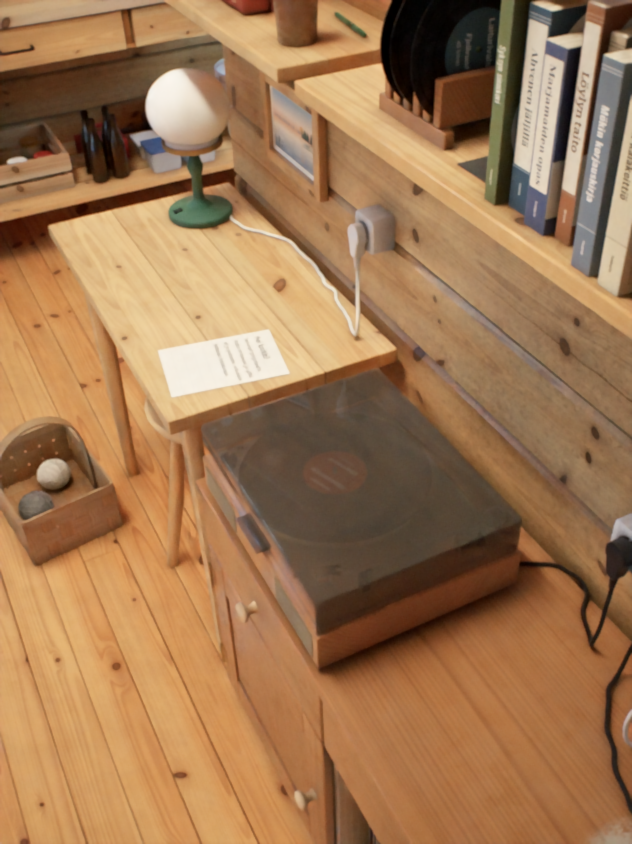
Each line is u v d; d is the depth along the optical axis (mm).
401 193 1562
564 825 1124
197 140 1959
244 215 2133
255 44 1377
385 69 1082
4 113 3609
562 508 1413
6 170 3265
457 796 1156
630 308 804
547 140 855
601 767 1180
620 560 1202
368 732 1228
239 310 1823
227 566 1606
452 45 1028
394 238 1631
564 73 808
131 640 2125
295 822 1783
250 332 1763
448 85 1034
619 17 765
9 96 3583
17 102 3608
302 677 1365
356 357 1691
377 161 1603
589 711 1243
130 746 1917
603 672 1289
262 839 1759
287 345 1727
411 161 1048
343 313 1805
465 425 1608
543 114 848
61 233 2090
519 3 837
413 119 1103
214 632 2135
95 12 2979
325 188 1812
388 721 1239
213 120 1937
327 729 1326
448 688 1276
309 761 1495
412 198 1534
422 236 1542
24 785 1857
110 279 1929
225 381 1644
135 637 2131
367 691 1276
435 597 1322
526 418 1426
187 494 2490
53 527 2273
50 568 2300
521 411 1433
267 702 1681
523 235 908
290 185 1981
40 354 3014
